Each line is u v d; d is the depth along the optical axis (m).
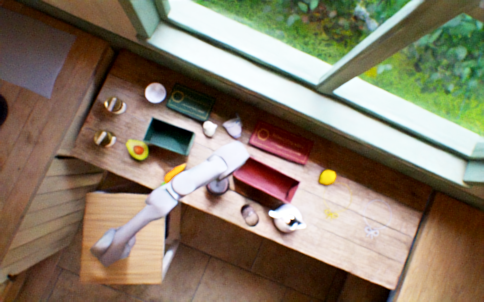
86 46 1.281
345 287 1.963
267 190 1.339
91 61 1.279
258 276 2.153
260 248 2.169
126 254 1.212
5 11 1.258
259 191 1.340
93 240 1.315
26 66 1.253
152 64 1.332
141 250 1.331
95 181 1.921
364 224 1.374
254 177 1.338
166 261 1.528
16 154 1.229
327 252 1.351
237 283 2.137
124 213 1.334
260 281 2.152
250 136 1.351
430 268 1.390
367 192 1.384
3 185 1.217
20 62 1.252
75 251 2.053
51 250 1.712
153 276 1.329
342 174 1.379
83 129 1.288
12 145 1.230
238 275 2.141
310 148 1.339
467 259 1.409
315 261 2.197
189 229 2.131
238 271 2.143
